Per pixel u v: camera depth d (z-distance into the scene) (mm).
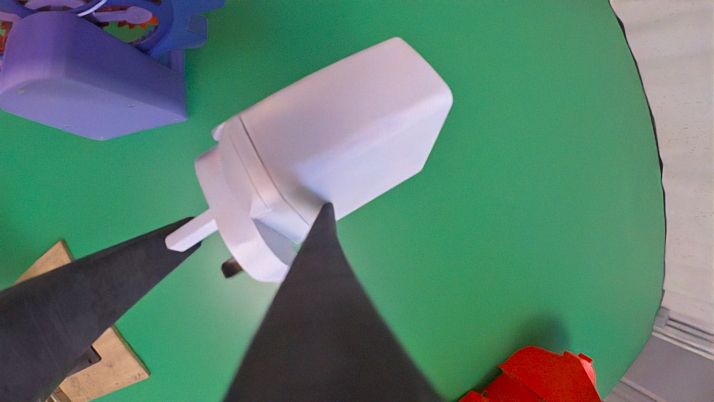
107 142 191
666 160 375
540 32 279
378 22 235
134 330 207
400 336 265
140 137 199
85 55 85
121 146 195
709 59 186
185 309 218
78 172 185
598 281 341
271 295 234
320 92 82
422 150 111
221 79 210
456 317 278
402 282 260
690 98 262
